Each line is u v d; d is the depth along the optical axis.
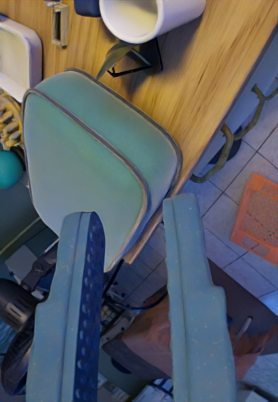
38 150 0.313
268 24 0.151
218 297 0.068
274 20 0.146
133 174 0.245
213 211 1.550
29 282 0.761
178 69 0.225
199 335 0.062
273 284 1.580
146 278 2.748
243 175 1.263
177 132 0.273
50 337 0.070
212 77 0.210
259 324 1.952
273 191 1.141
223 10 0.164
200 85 0.222
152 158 0.250
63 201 0.358
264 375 2.570
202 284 0.071
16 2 0.281
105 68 0.202
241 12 0.157
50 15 0.266
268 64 0.429
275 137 1.032
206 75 0.212
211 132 0.247
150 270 2.567
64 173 0.305
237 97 0.221
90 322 0.081
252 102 0.658
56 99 0.256
